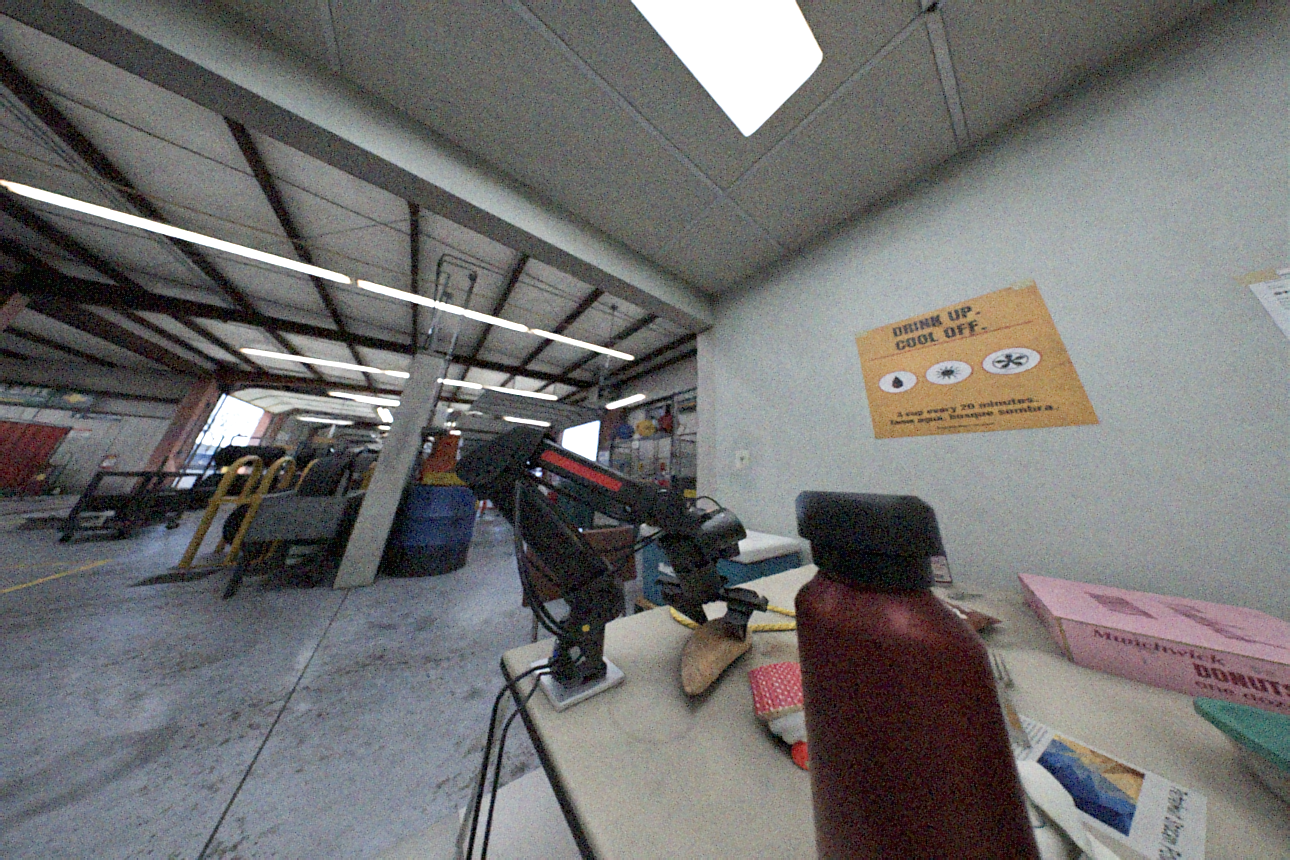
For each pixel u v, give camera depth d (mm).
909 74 852
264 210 3281
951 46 796
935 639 134
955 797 115
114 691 1024
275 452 6829
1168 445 621
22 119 2427
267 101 788
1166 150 710
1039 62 819
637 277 1503
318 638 1390
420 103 966
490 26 793
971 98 899
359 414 12456
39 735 852
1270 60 636
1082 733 294
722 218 1340
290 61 832
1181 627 412
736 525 398
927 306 1004
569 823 213
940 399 919
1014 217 889
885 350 1068
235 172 2857
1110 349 704
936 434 907
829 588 168
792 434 1265
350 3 764
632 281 1474
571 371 8143
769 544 992
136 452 6818
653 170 1145
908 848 116
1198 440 598
